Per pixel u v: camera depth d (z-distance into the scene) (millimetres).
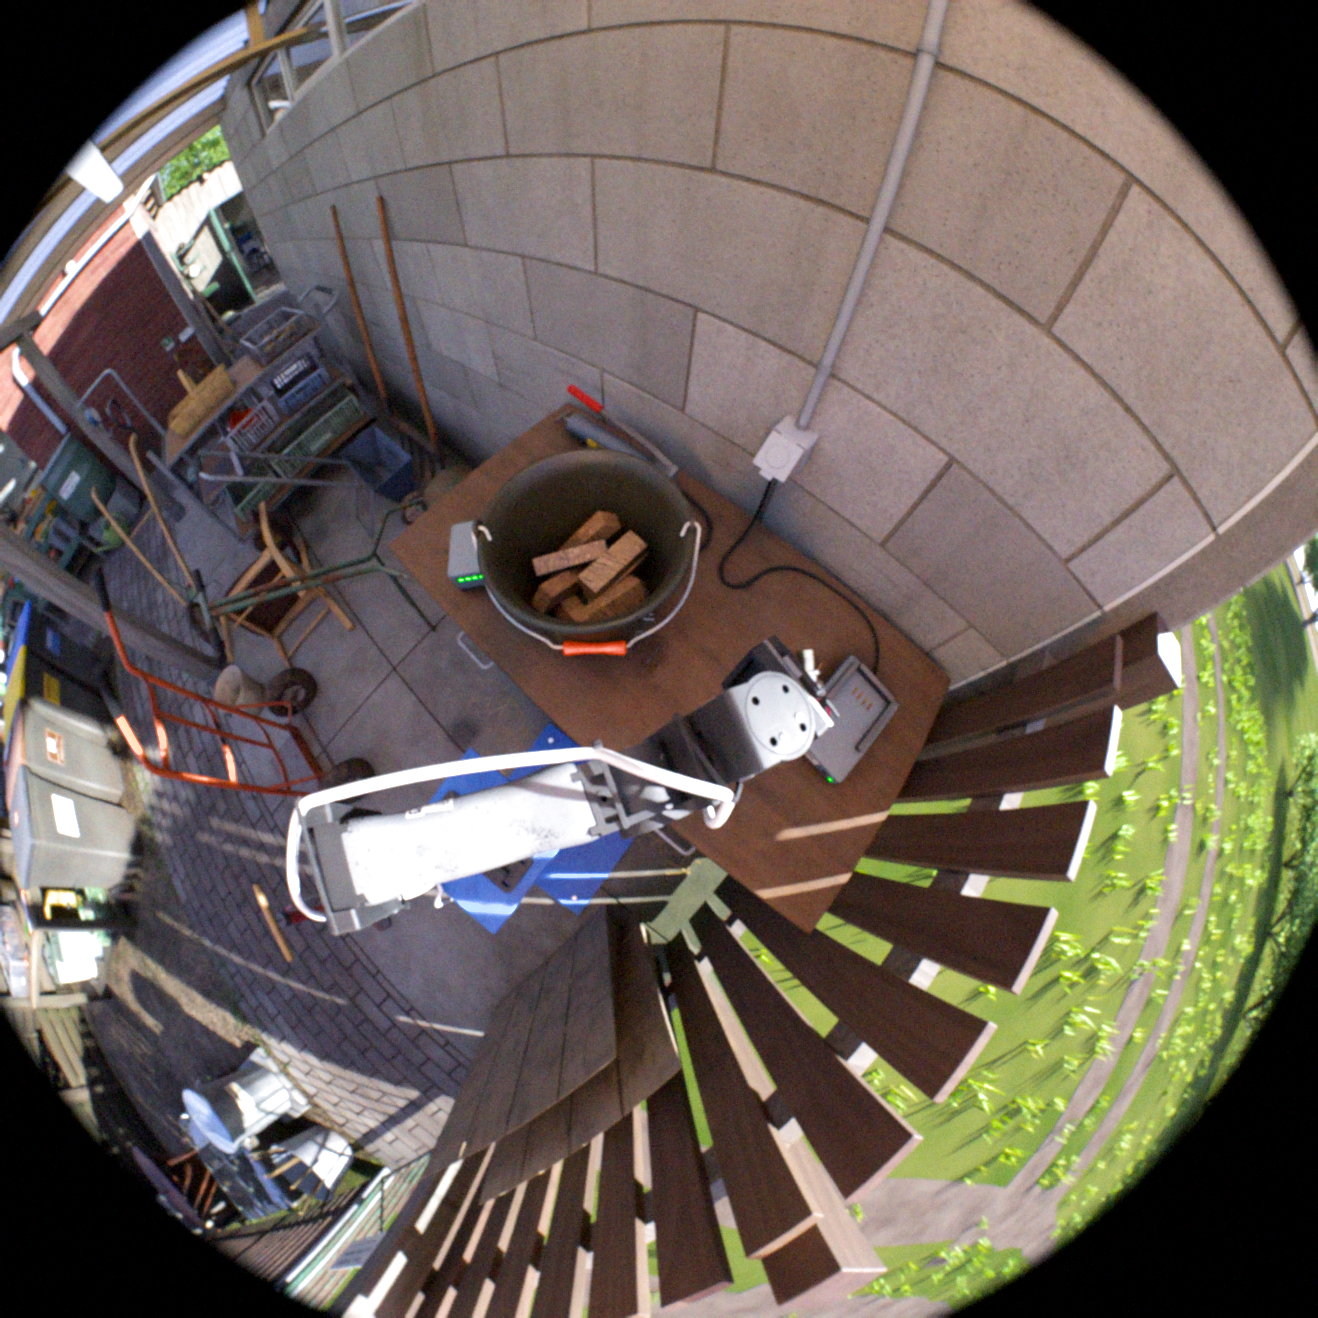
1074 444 325
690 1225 185
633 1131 449
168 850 1209
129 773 1317
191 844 1252
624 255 593
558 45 234
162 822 1259
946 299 336
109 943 728
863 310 430
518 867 599
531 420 1303
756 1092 388
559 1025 719
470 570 740
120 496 1831
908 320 396
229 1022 903
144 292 1143
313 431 1914
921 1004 309
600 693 740
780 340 559
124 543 1977
